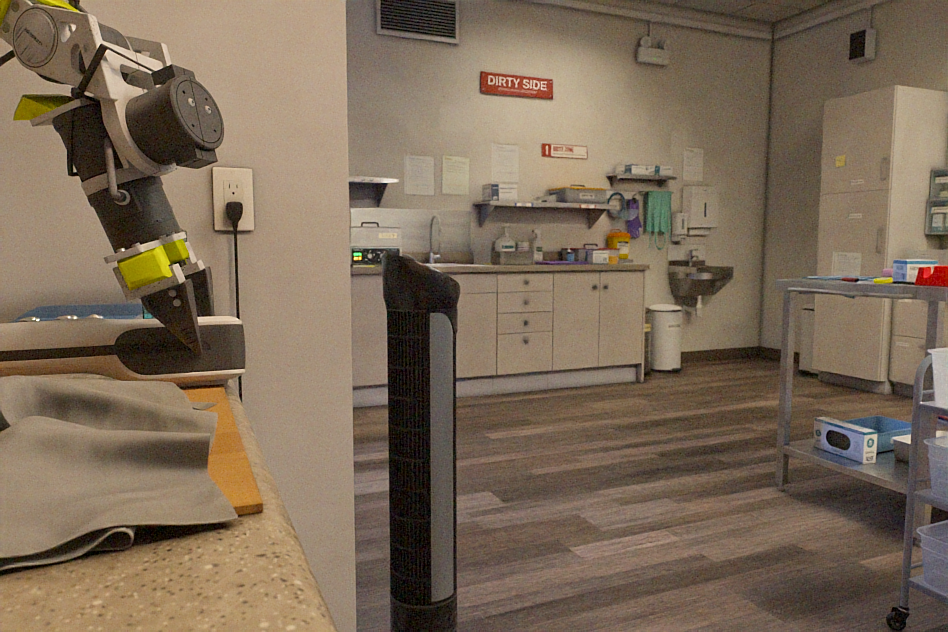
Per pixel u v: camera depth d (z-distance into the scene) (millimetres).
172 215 562
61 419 386
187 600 233
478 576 2156
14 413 365
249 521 300
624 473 3143
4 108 1125
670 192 5822
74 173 534
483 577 2150
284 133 1304
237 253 1266
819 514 2660
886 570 2198
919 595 2040
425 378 1457
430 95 4994
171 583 245
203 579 248
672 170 5916
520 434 3800
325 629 220
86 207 1184
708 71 5974
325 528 1405
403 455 1473
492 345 4729
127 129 507
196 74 1234
